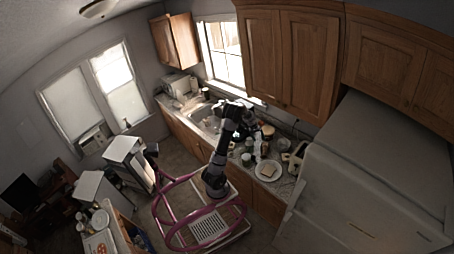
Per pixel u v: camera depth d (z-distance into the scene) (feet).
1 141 3.389
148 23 7.262
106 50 6.590
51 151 6.036
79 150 7.574
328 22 1.995
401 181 1.167
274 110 5.718
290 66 3.119
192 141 7.738
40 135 5.319
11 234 3.117
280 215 4.720
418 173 1.114
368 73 1.913
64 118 6.248
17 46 1.228
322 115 3.092
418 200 0.898
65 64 5.273
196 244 5.334
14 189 3.876
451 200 0.612
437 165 1.020
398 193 1.121
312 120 3.366
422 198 0.882
